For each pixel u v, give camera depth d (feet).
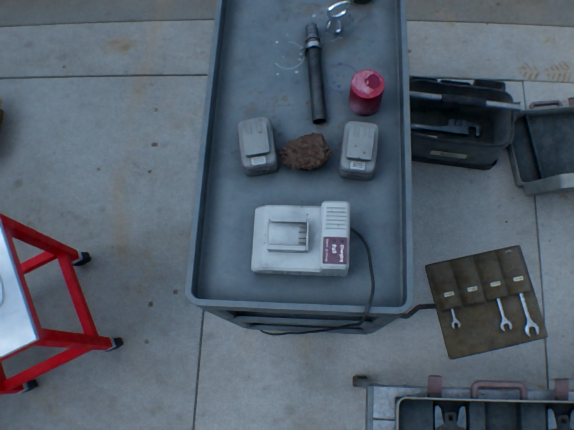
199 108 6.651
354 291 3.258
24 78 7.040
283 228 3.162
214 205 3.481
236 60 3.785
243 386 5.659
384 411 3.961
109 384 5.759
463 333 5.646
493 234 5.937
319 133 3.409
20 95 6.914
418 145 5.799
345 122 3.585
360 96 3.350
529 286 5.724
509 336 5.599
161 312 5.949
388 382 5.567
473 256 5.872
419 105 6.323
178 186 6.369
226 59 3.793
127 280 6.082
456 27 6.782
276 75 3.726
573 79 6.420
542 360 5.510
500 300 5.715
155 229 6.234
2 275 4.192
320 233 3.192
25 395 5.782
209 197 3.499
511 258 5.780
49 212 6.394
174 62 6.879
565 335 5.564
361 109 3.499
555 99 6.358
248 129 3.389
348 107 3.616
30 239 4.906
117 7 7.277
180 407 5.640
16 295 4.136
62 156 6.600
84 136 6.658
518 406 3.832
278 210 3.251
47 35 7.204
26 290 4.262
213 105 3.630
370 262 3.183
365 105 3.435
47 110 6.812
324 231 3.072
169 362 5.785
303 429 5.492
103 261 6.167
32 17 7.343
